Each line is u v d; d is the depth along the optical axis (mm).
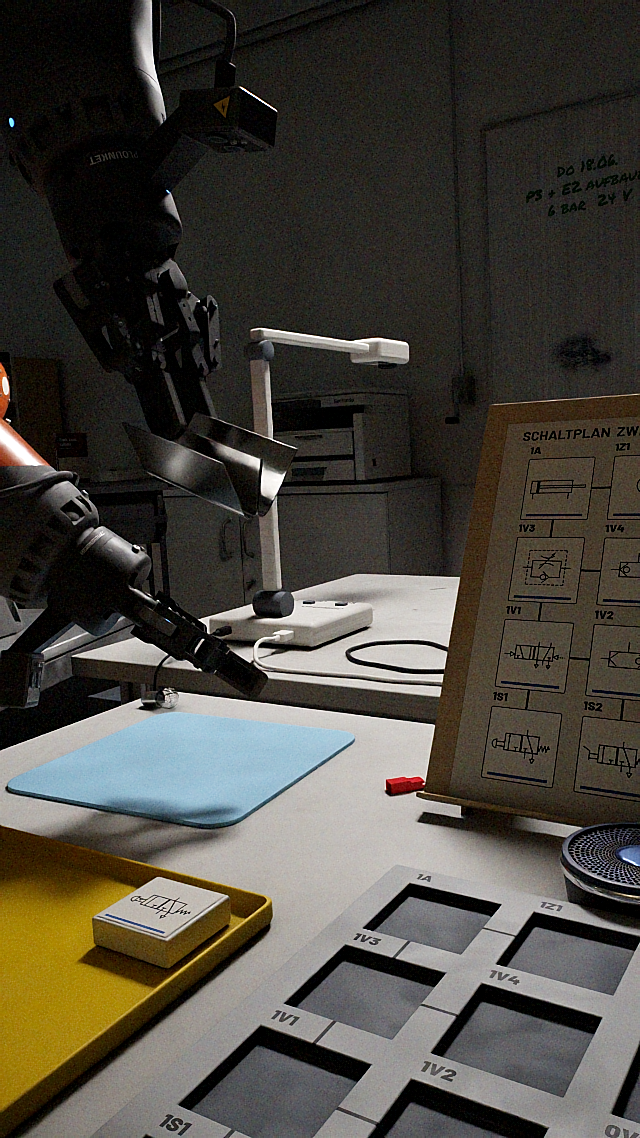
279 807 686
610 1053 374
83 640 1317
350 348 1433
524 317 3114
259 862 596
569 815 611
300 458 3160
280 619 1253
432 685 1009
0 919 533
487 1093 355
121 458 4204
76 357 4271
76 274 513
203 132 519
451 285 3255
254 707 958
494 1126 346
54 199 557
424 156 3246
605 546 665
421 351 3349
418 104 3233
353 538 3072
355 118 3367
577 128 2943
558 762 627
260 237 3652
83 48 534
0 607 1327
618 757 608
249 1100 366
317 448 3099
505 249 3118
